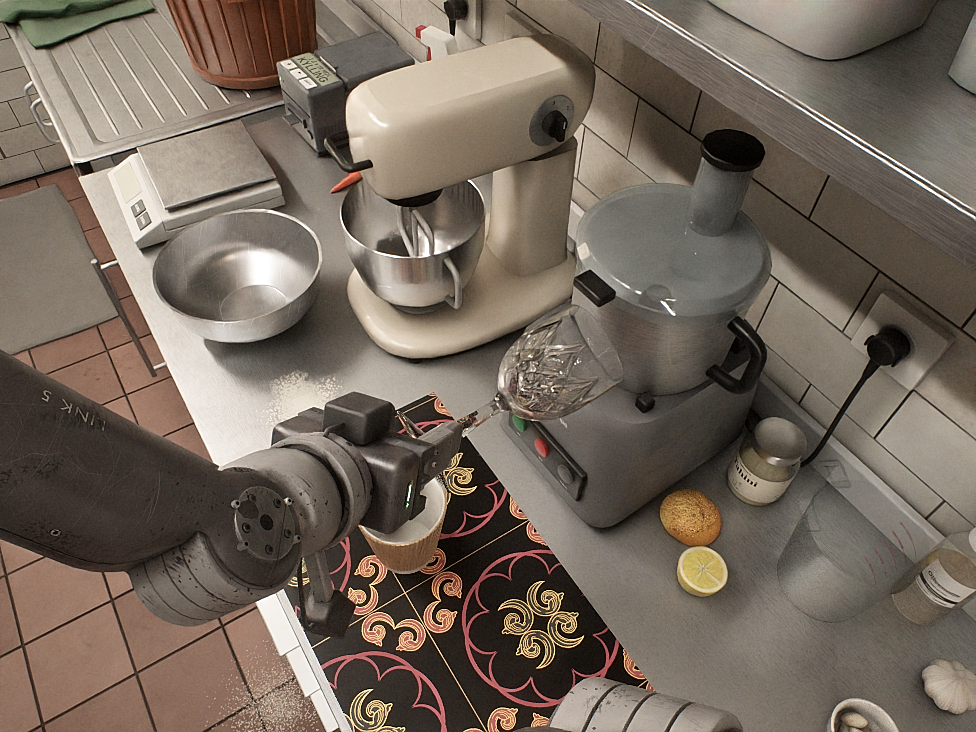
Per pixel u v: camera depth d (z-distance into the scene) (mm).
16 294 2366
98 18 1708
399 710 776
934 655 829
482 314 1094
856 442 918
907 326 771
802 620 850
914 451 846
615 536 911
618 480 824
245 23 1417
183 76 1567
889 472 892
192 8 1402
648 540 909
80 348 2239
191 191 1218
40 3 1744
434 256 948
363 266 986
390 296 1019
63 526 288
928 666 803
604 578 876
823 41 483
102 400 2119
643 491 876
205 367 1062
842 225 803
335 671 799
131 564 328
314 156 1391
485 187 1346
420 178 895
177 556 330
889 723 752
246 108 1488
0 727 1571
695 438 867
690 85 907
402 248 1136
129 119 1464
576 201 1229
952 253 416
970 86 469
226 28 1421
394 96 857
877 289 798
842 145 447
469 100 862
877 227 768
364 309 1099
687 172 974
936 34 521
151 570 337
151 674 1647
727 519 930
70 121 1444
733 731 236
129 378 2172
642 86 980
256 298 1148
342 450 426
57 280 2408
